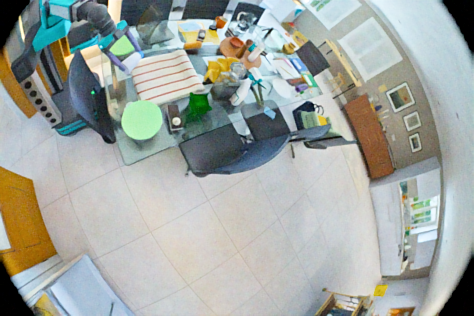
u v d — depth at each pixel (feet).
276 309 4.775
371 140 10.096
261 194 5.928
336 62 11.049
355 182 9.790
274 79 4.058
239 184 5.635
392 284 9.593
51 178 2.695
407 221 9.123
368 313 3.398
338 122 10.562
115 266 3.091
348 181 9.283
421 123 6.700
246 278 4.749
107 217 3.454
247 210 5.506
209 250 4.548
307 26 11.226
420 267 6.650
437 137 5.605
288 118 7.767
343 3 7.467
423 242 6.535
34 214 1.768
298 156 7.376
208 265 4.377
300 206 6.669
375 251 10.230
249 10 4.860
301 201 6.767
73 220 2.838
